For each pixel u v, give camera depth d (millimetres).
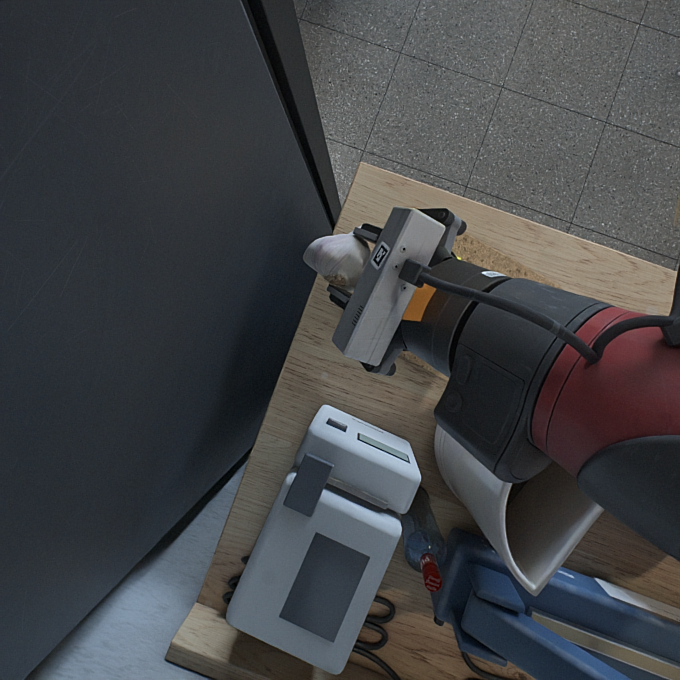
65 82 168
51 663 372
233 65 286
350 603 344
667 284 485
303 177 550
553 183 1425
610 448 151
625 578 468
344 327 228
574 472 176
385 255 215
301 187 558
